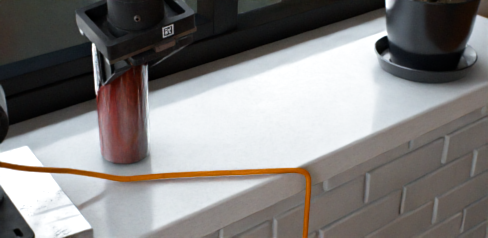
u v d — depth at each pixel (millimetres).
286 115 1071
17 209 828
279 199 959
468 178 1738
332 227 1456
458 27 1131
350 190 1449
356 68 1205
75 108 1075
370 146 1038
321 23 1345
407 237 1652
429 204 1658
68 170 886
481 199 1805
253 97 1115
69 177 929
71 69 1066
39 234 808
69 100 1080
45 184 887
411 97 1125
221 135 1021
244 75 1175
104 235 835
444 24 1122
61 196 867
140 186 916
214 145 999
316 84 1154
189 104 1092
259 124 1048
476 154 1702
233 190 913
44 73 1042
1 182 888
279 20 1278
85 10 821
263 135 1023
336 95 1126
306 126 1046
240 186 920
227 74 1177
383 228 1579
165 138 1011
